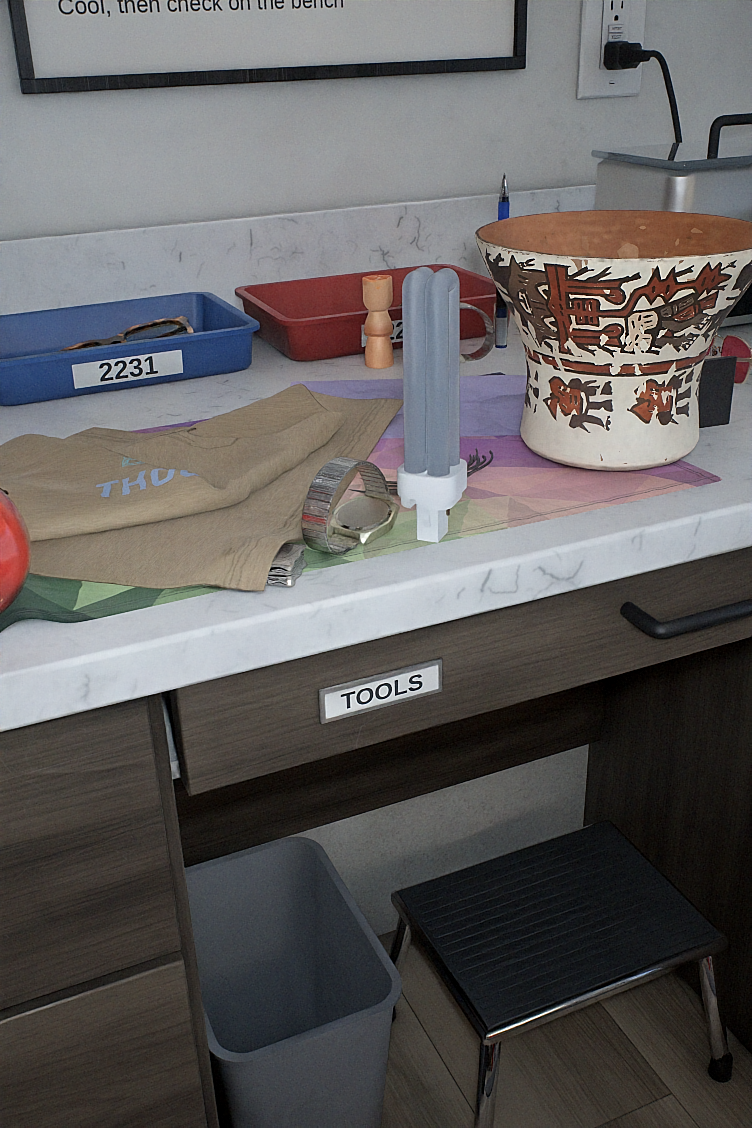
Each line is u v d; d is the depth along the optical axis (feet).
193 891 4.109
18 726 1.699
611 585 2.175
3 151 3.171
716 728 4.258
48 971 1.986
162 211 3.417
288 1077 3.472
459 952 4.080
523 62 3.662
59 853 1.896
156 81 3.227
